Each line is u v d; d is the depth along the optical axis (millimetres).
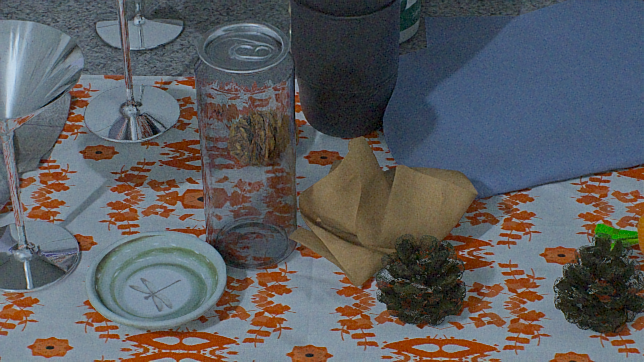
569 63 1314
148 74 1311
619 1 1390
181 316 1068
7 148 1064
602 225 1135
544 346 1058
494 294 1098
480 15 1376
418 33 1355
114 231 1154
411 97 1277
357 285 1095
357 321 1079
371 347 1059
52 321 1081
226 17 1377
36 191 1190
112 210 1172
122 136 1235
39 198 1184
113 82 1299
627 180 1194
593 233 1147
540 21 1364
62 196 1185
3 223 1161
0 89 1066
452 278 1055
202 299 1081
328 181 1106
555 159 1188
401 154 1214
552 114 1256
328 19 1160
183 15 1380
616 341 1061
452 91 1281
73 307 1092
